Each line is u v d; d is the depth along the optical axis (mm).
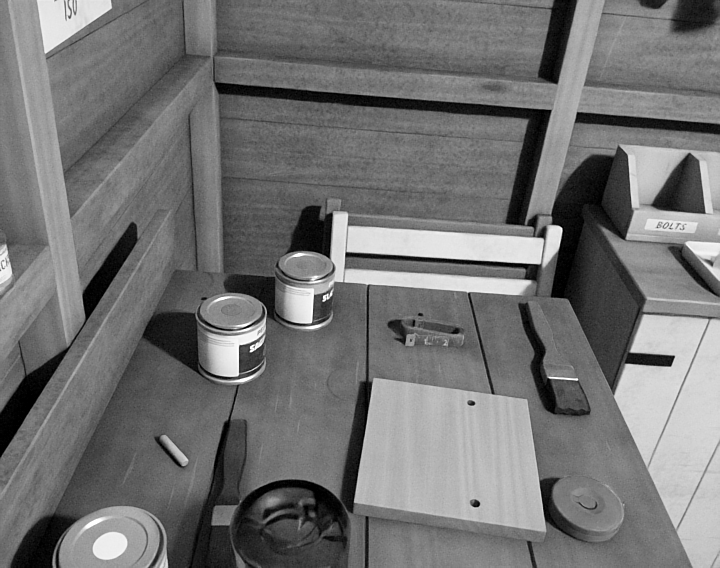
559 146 1241
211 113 1220
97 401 663
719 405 1127
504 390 765
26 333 627
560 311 918
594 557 583
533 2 1158
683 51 1195
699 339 1059
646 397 1121
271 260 1427
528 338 857
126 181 763
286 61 1179
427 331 825
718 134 1271
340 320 859
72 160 725
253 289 906
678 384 1106
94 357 645
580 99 1197
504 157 1301
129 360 756
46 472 555
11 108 518
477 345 835
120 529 484
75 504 589
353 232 1271
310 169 1320
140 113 884
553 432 713
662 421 1147
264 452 656
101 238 830
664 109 1203
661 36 1183
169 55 1071
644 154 1229
